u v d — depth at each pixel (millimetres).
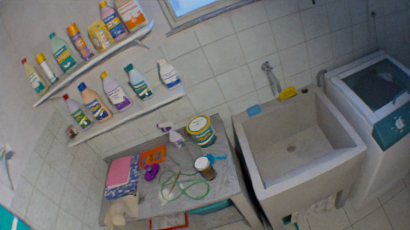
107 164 1585
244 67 1255
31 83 943
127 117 1112
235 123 1391
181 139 1371
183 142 1216
